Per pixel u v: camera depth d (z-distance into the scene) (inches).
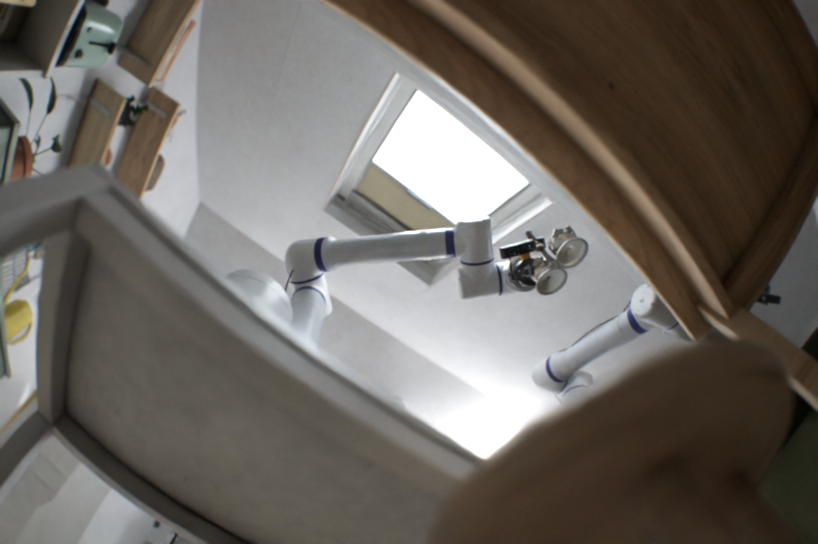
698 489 4.48
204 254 95.93
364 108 47.76
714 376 4.84
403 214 69.31
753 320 13.55
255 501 14.45
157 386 11.73
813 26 12.27
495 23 10.25
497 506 5.75
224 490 14.22
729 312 14.84
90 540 23.37
